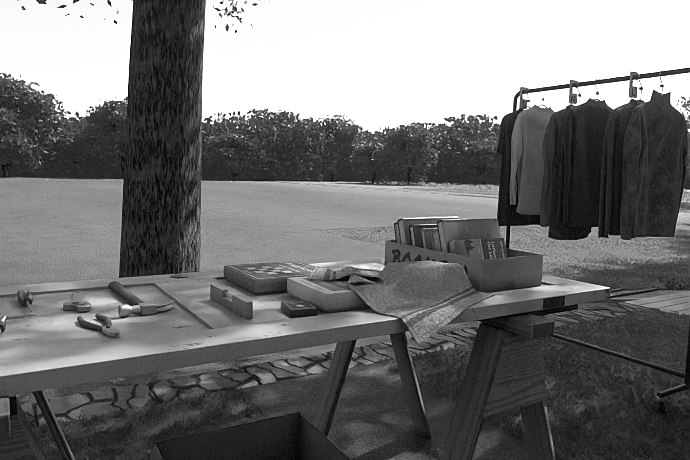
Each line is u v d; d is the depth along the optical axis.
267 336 1.151
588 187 3.085
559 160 3.091
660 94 2.757
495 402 1.518
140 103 5.238
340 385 2.053
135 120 5.264
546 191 3.085
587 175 3.072
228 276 1.716
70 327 1.208
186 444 1.666
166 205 5.336
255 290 1.544
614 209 2.801
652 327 4.089
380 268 1.907
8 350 1.051
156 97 5.196
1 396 0.908
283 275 1.617
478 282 1.646
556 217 3.134
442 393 2.750
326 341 1.220
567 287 1.730
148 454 2.126
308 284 1.475
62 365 0.958
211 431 1.701
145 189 5.295
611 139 2.746
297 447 1.851
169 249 5.392
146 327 1.222
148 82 5.203
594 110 3.031
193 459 1.682
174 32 5.182
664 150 2.851
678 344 3.695
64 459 1.588
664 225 2.859
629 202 2.680
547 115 3.387
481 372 1.543
